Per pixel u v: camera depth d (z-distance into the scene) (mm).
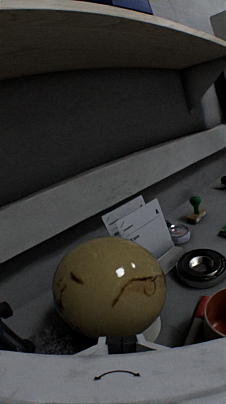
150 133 592
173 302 318
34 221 379
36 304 379
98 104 470
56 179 443
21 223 363
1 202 376
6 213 342
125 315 181
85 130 464
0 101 335
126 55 390
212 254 371
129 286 191
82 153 471
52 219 402
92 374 58
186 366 58
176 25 281
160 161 566
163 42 341
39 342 247
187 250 440
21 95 357
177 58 476
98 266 200
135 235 361
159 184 652
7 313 202
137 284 195
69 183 412
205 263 383
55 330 266
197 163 772
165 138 635
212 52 444
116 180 484
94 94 457
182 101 662
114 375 57
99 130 486
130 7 217
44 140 409
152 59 455
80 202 435
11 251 357
